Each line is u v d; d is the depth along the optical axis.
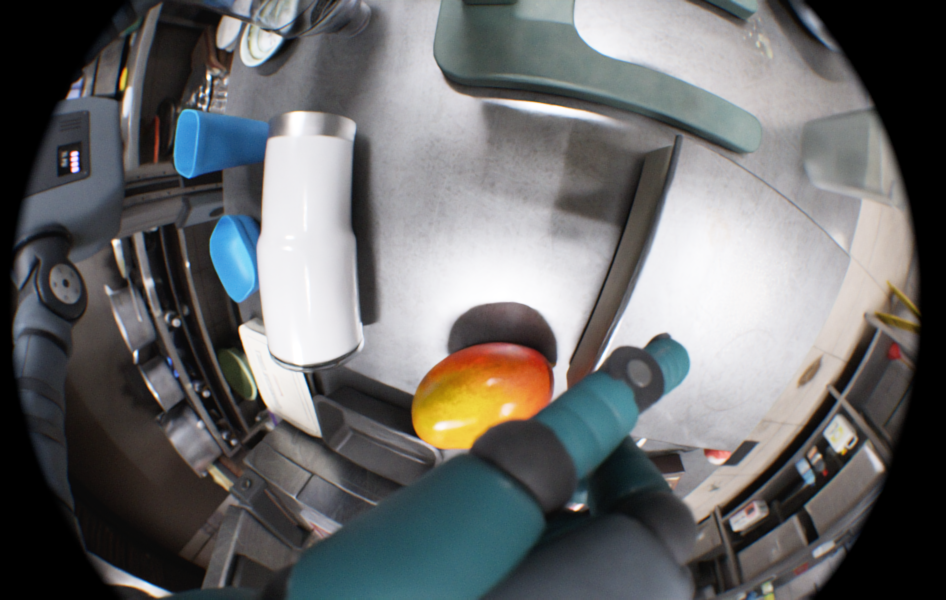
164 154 0.687
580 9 0.117
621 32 0.117
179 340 1.225
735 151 0.121
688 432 0.159
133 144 0.406
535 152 0.177
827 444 0.689
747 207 0.095
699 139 0.135
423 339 0.271
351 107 0.192
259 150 0.208
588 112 0.154
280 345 0.192
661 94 0.117
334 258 0.190
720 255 0.111
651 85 0.117
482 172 0.193
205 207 0.395
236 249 0.289
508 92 0.163
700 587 1.183
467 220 0.212
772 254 0.097
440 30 0.134
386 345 0.287
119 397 0.738
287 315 0.183
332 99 0.192
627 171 0.164
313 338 0.196
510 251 0.213
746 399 0.134
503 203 0.199
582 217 0.188
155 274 0.983
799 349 0.106
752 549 0.776
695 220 0.109
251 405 1.992
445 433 0.185
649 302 0.134
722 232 0.106
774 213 0.088
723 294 0.117
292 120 0.137
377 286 0.260
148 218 0.278
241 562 0.192
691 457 0.247
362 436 0.379
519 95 0.162
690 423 0.156
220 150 0.163
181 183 0.332
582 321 0.220
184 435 0.982
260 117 0.213
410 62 0.166
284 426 0.393
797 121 0.086
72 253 0.112
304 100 0.197
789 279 0.097
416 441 0.275
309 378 0.344
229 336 1.685
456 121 0.181
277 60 0.180
